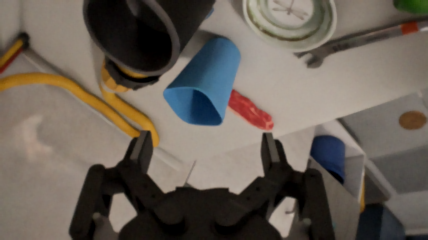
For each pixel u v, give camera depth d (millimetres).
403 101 1303
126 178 157
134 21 301
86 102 598
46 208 532
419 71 259
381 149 1684
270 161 176
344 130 1545
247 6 266
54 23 439
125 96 555
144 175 153
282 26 283
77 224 123
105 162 651
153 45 299
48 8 409
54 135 589
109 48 278
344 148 1620
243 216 128
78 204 136
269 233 128
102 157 650
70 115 626
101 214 145
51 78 521
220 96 296
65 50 500
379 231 2063
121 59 283
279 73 353
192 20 246
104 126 674
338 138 1616
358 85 315
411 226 2445
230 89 318
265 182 151
